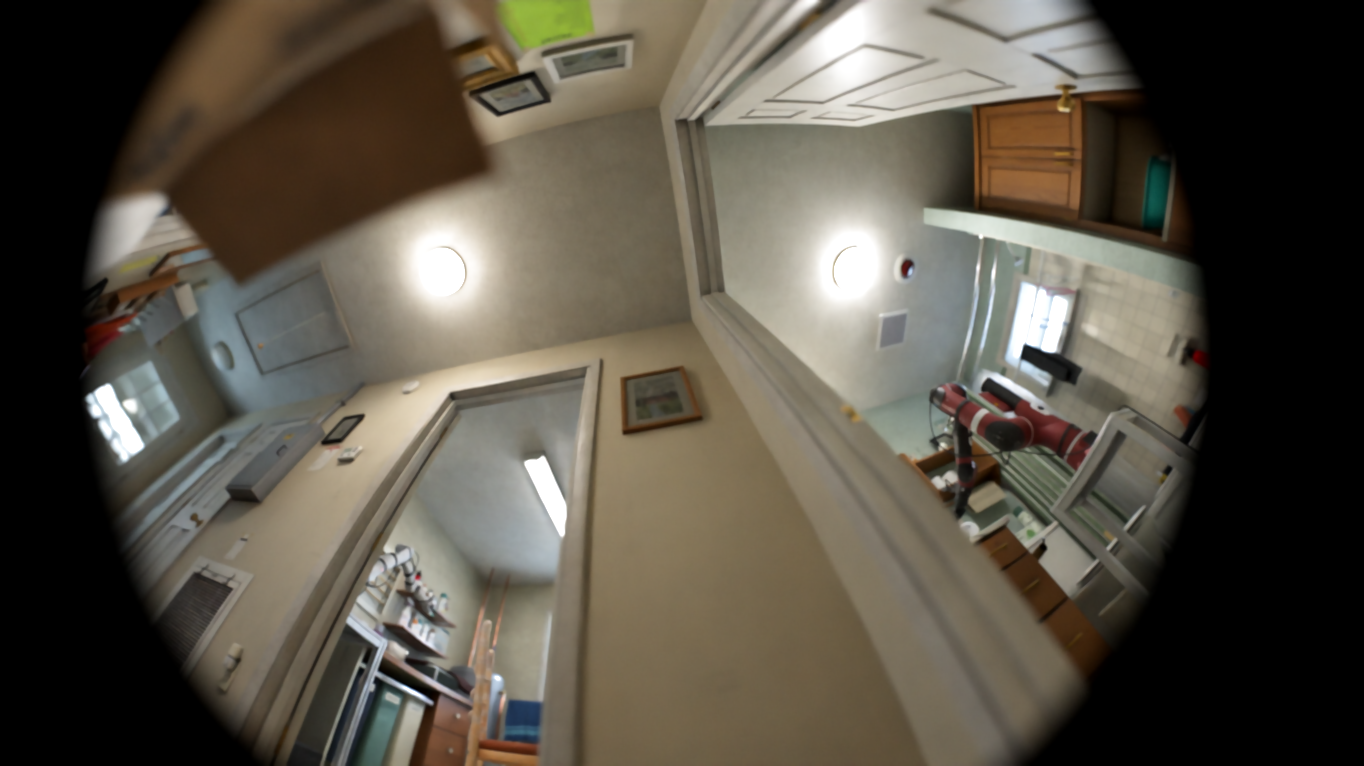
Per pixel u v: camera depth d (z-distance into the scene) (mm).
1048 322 1581
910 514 437
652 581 705
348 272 1874
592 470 1096
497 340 2160
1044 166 1039
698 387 1449
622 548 804
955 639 256
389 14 139
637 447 1167
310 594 647
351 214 255
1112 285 1015
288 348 2044
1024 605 233
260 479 1076
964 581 302
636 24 730
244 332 1936
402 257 1882
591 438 1230
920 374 2518
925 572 345
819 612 548
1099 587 520
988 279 2110
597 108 1505
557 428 2468
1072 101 365
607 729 413
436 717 1289
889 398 2590
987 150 1388
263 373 2107
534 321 2126
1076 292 1284
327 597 696
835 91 850
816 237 2006
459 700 1531
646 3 624
